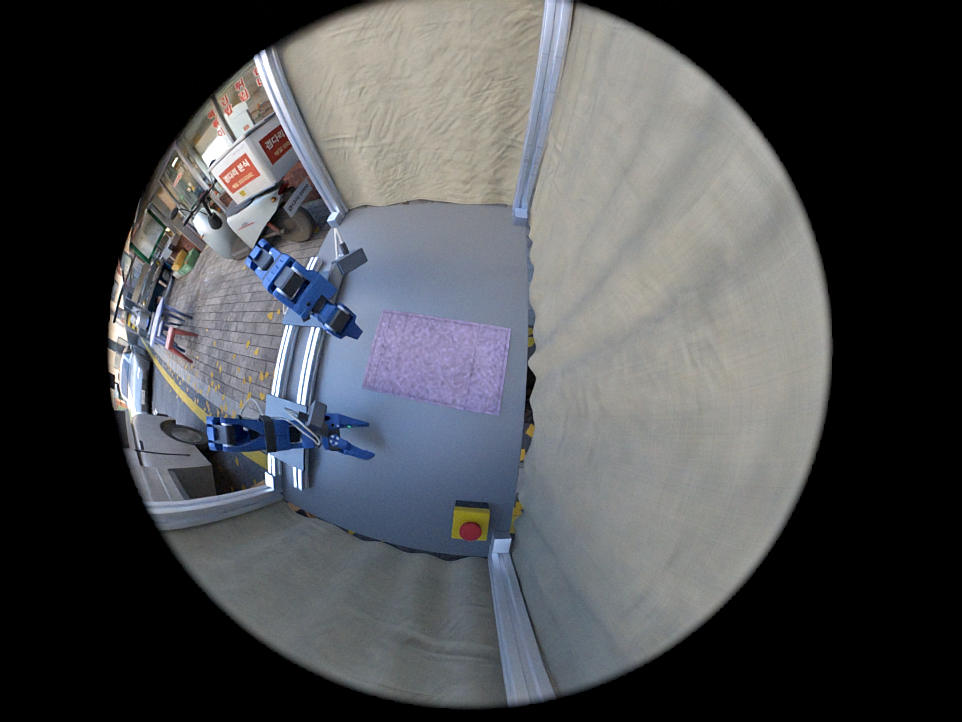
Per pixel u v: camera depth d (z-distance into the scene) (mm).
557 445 289
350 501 383
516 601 177
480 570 301
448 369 462
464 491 398
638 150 99
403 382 454
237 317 1316
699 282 81
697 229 70
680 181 68
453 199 586
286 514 326
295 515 345
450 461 416
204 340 1260
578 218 247
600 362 197
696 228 70
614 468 145
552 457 289
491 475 408
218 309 1355
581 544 146
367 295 513
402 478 404
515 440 427
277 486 358
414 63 170
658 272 115
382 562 286
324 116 256
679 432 90
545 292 419
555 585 148
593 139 154
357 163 435
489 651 84
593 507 147
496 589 211
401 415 440
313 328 459
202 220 703
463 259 538
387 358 467
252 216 897
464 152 420
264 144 429
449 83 230
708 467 57
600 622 54
